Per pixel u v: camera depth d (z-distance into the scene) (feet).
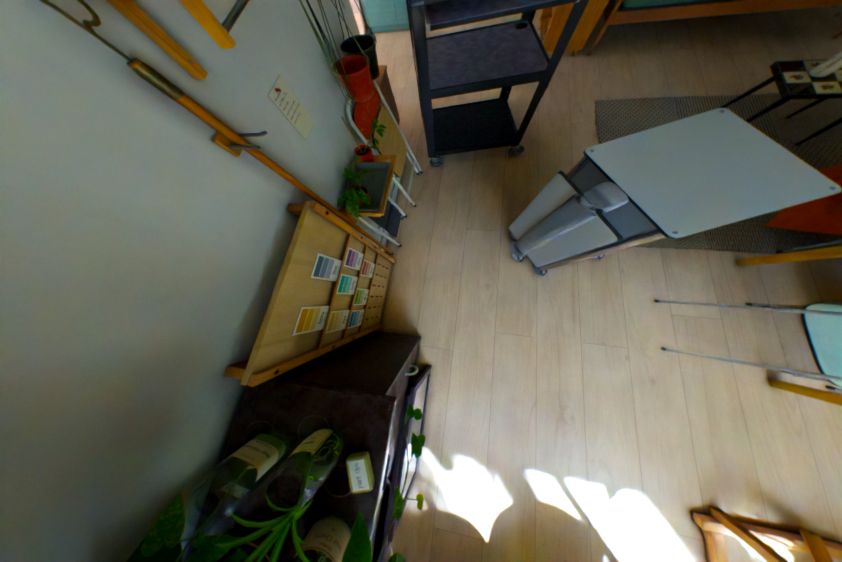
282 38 1.798
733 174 1.905
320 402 1.691
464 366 4.219
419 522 3.599
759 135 1.983
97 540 1.112
